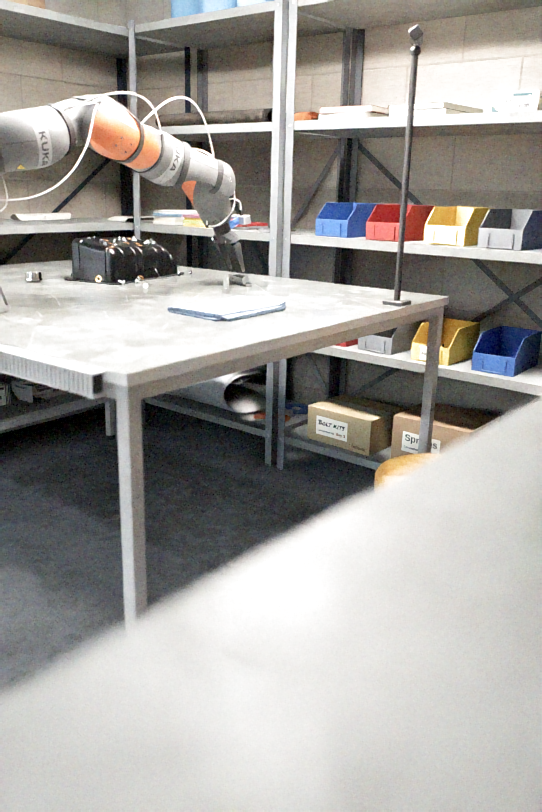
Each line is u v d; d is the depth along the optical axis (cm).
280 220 277.2
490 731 23.8
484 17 256.3
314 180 315.0
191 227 305.2
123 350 139.2
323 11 257.0
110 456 311.3
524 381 230.4
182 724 23.8
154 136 190.6
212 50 335.0
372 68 287.0
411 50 184.3
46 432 339.1
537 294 265.0
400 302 199.8
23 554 227.8
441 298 217.6
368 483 289.7
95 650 27.4
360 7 250.0
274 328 164.7
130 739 23.1
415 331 272.2
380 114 257.0
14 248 341.2
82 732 23.3
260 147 329.4
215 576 217.8
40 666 175.4
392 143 288.4
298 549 35.5
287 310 189.4
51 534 241.1
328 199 312.6
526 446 50.8
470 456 48.6
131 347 141.9
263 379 334.4
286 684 25.8
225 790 21.2
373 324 189.3
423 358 253.0
